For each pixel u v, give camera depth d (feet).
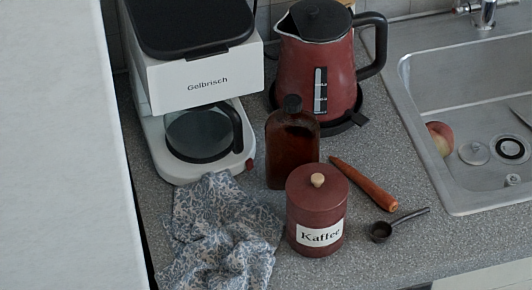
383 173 5.934
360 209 5.756
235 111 5.543
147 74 5.120
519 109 7.036
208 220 5.680
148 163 6.020
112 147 3.844
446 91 6.934
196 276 5.411
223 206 5.784
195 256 5.436
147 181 5.926
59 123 3.679
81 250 4.253
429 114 7.018
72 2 3.293
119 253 4.335
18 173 3.813
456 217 5.702
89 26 3.386
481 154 6.723
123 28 5.789
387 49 6.645
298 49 5.760
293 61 5.840
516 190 5.816
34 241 4.130
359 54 6.629
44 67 3.465
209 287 5.316
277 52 6.655
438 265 5.482
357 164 5.985
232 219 5.587
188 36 5.136
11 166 3.776
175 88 5.254
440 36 6.724
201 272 5.445
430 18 6.841
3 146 3.689
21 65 3.431
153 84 5.184
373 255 5.537
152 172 5.972
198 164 5.852
